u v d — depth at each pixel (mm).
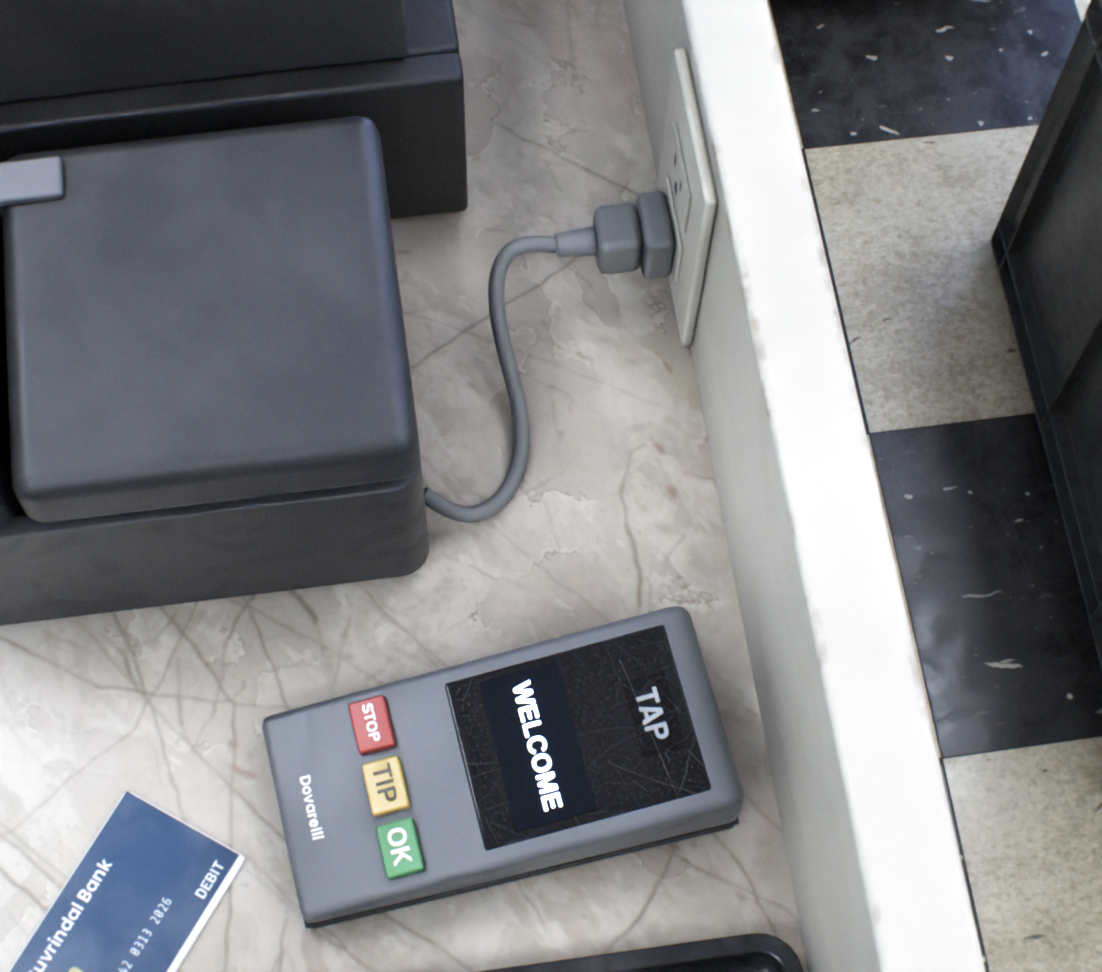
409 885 722
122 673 782
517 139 883
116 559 733
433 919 746
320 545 748
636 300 852
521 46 903
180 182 720
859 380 1822
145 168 722
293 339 696
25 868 750
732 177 719
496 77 896
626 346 843
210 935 742
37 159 719
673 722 732
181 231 712
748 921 748
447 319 846
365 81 769
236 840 756
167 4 718
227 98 764
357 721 742
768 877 755
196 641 788
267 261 708
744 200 716
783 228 711
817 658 651
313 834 732
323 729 747
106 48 737
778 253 707
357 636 790
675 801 722
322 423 683
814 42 1969
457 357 839
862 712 641
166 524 710
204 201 717
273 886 750
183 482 680
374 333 697
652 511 813
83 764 767
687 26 748
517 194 872
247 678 782
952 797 1669
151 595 771
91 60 742
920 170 1913
